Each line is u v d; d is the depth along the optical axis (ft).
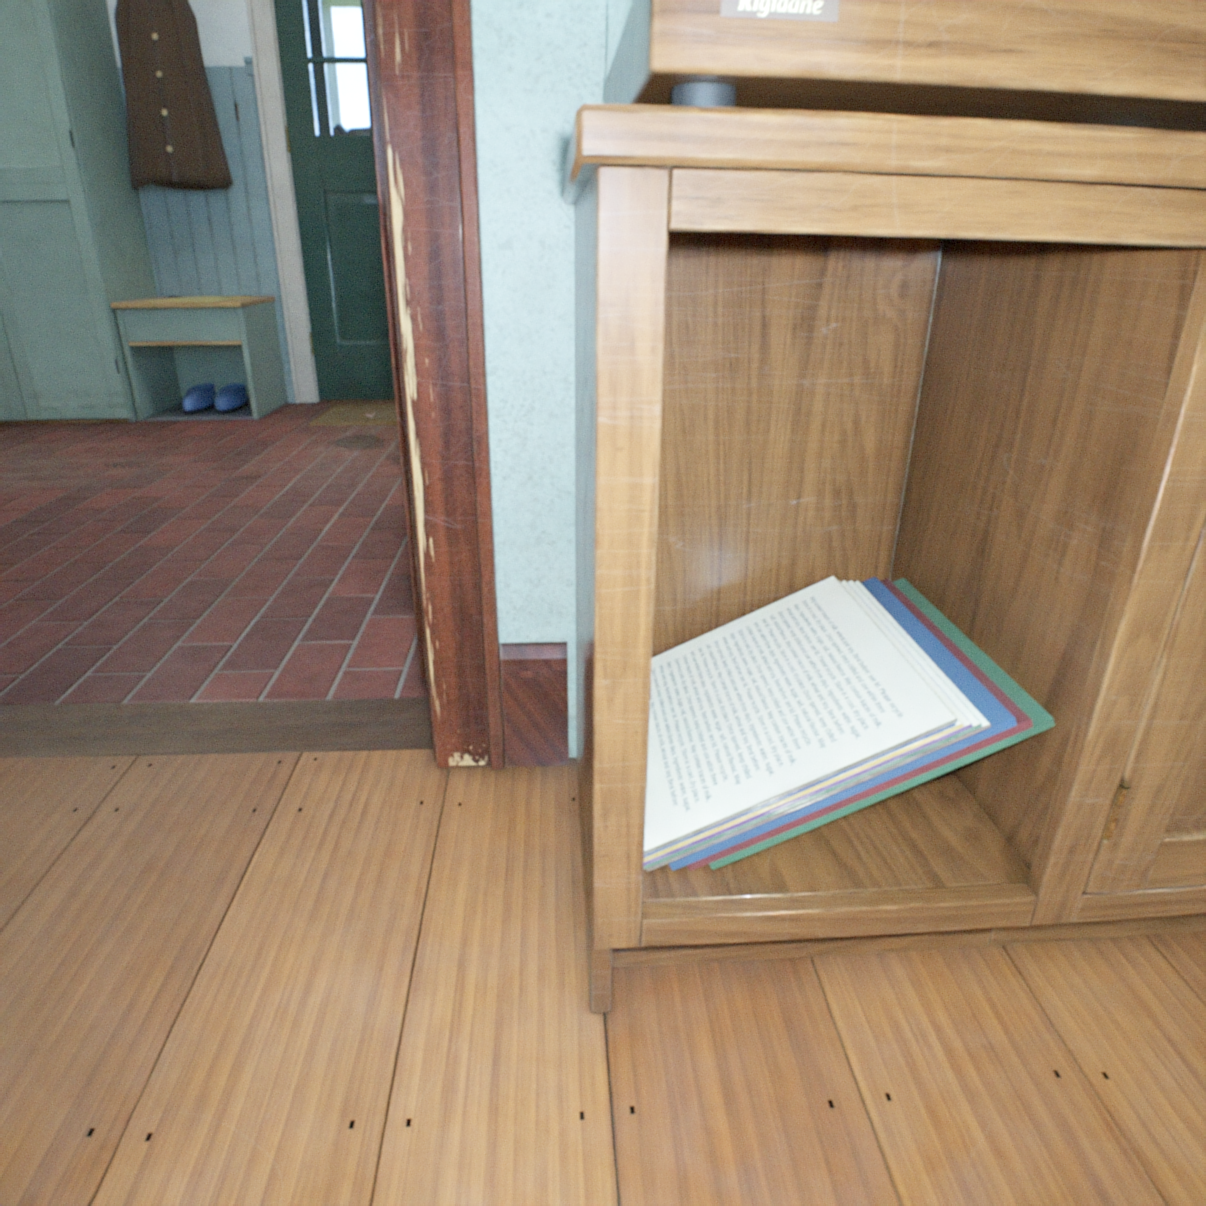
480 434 2.879
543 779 3.416
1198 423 1.678
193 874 2.857
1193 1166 1.936
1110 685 1.935
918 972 2.504
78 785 3.316
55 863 2.887
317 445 9.122
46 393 10.049
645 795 1.972
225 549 5.955
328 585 5.341
